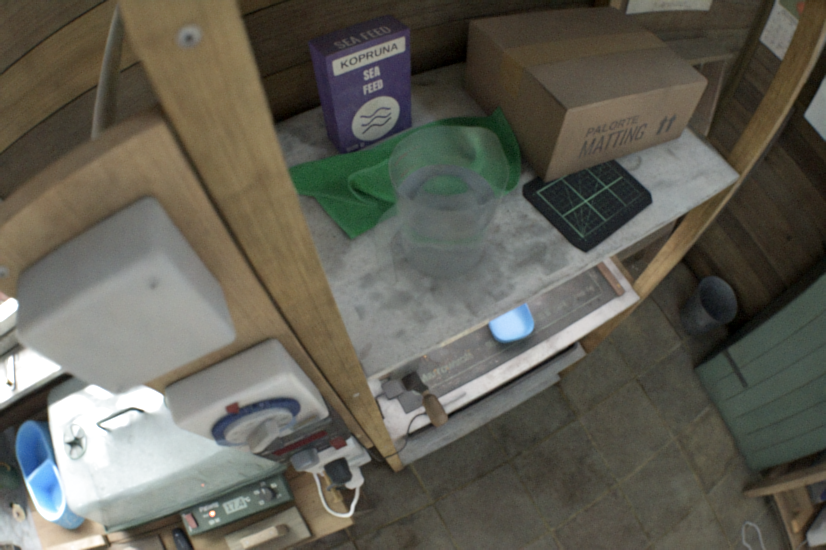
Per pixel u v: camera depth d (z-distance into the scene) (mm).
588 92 495
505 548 1491
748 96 1268
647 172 612
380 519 1568
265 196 188
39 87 396
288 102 673
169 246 146
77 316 130
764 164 1344
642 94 504
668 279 2042
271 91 638
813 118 922
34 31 326
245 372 276
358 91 546
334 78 508
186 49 114
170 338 172
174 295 152
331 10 564
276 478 825
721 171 619
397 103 602
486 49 579
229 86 135
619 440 1675
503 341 979
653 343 1881
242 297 237
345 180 601
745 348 1405
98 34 400
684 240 829
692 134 662
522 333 1009
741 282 1719
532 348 1004
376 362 482
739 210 1584
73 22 360
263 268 229
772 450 1331
